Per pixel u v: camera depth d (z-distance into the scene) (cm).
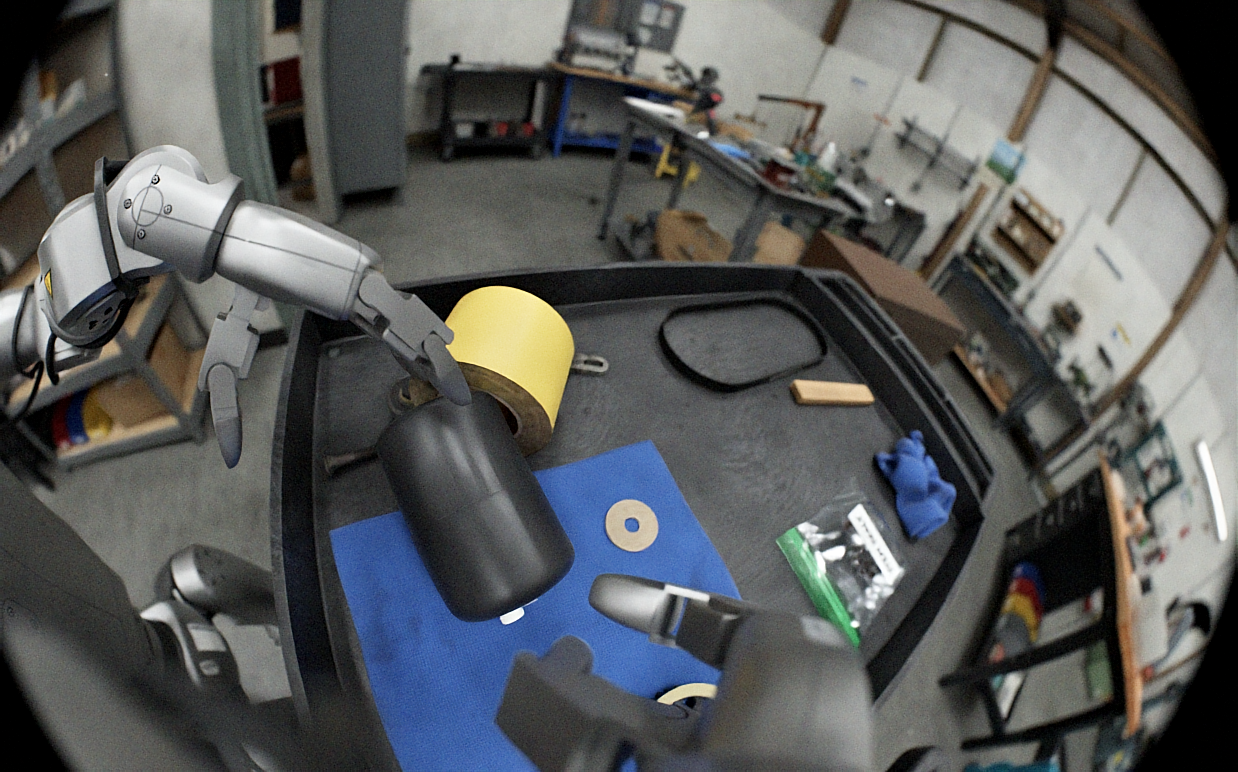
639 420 44.9
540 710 7.1
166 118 36.4
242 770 11.3
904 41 220.1
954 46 168.4
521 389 28.6
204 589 23.4
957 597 113.4
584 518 35.6
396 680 21.7
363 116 151.8
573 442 41.0
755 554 36.7
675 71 247.8
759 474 43.6
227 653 20.3
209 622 21.0
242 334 12.1
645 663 27.6
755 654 6.7
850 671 5.4
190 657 14.3
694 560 34.9
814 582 35.4
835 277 75.7
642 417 45.3
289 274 11.6
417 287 42.0
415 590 27.2
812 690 5.0
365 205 203.4
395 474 22.8
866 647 30.4
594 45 235.9
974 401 241.4
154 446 75.4
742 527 38.5
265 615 34.5
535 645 26.9
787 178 102.9
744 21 274.4
